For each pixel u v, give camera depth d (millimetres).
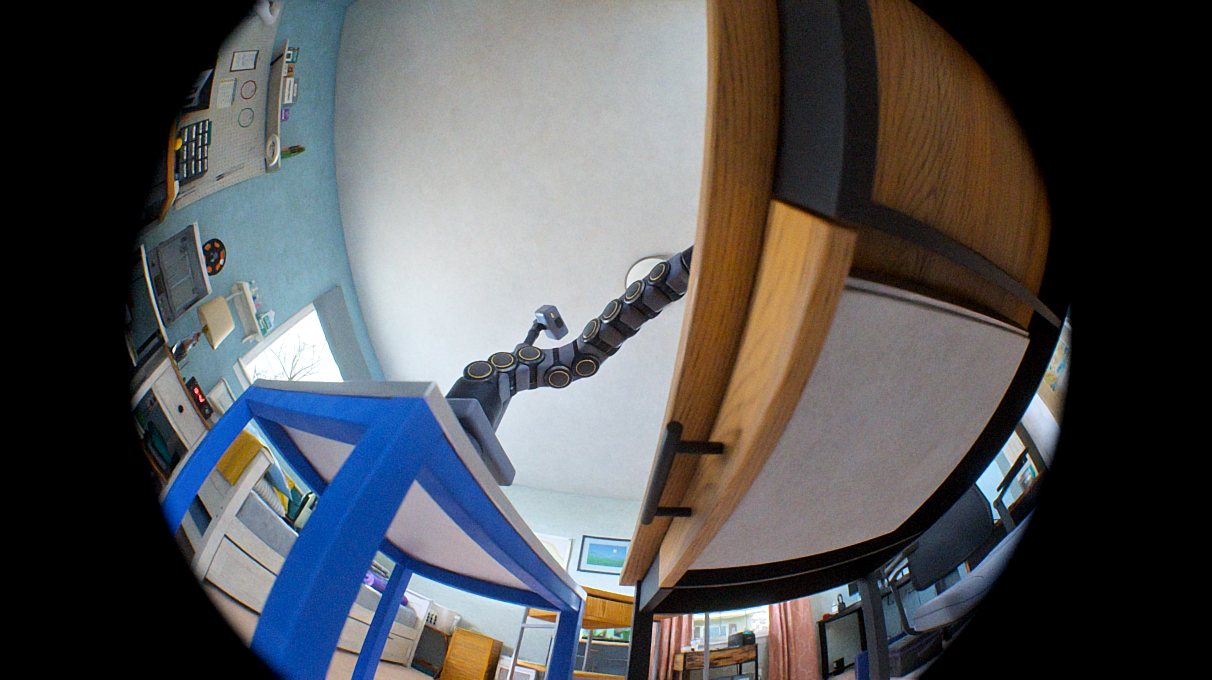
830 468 189
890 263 157
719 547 264
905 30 62
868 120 71
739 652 1302
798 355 127
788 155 127
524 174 1742
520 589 395
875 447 176
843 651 1169
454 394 477
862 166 81
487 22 1224
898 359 137
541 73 1414
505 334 2324
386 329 2470
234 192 857
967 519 377
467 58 1361
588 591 1252
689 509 254
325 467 288
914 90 88
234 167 717
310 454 283
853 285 128
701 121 1469
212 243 695
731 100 132
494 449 466
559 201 1807
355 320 2334
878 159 126
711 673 1436
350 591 76
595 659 1478
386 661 947
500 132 1617
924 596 819
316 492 298
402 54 1309
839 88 71
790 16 83
